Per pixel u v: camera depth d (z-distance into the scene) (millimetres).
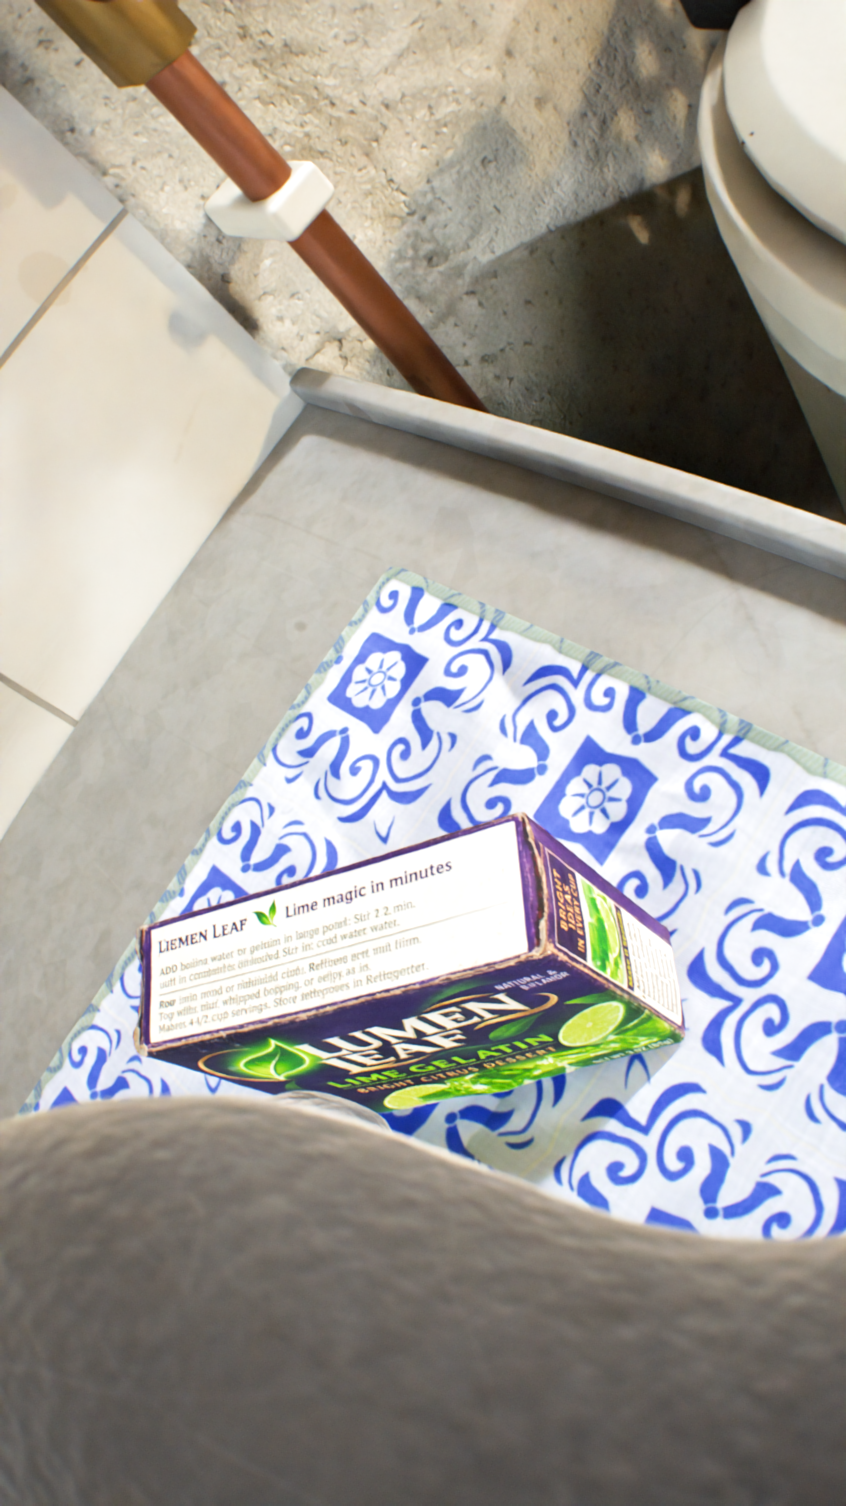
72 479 359
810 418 373
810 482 679
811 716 260
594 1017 218
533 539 324
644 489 298
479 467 347
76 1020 335
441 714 313
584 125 449
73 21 268
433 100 396
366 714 327
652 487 296
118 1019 326
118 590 388
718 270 545
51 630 376
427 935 197
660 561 300
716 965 246
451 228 428
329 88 366
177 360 367
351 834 312
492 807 293
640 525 308
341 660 340
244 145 316
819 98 283
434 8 377
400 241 415
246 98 347
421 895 201
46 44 295
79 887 358
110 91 316
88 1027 330
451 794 301
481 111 412
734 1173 224
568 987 201
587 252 481
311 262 357
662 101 472
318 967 206
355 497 369
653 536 304
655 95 468
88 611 383
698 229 523
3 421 334
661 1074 242
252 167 322
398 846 302
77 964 345
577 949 197
